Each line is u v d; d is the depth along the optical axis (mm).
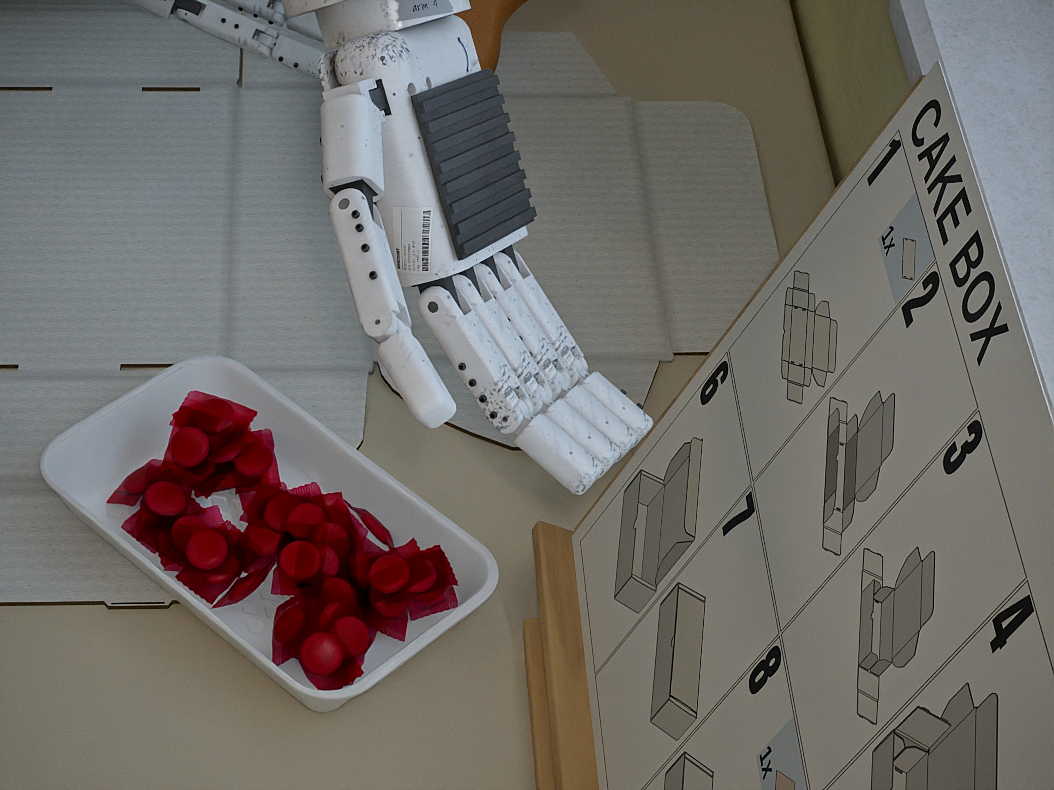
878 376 937
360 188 784
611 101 1426
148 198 1341
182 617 1129
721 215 1356
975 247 902
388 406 1237
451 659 1119
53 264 1298
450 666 1116
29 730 1077
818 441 963
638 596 1065
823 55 1451
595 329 1282
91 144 1373
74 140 1375
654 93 1439
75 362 1244
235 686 1101
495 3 1411
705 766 965
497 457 1214
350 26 829
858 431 938
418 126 820
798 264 1025
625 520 1100
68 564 1145
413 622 1129
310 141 1385
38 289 1283
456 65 857
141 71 1424
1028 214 958
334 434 1176
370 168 784
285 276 1300
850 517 923
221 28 1354
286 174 1362
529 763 1078
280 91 1417
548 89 1432
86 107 1397
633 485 1104
